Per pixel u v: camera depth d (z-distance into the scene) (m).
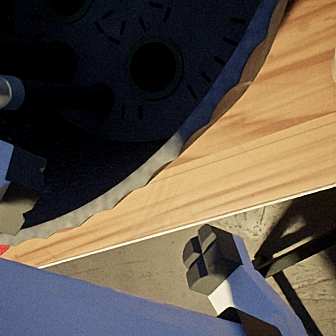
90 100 0.327
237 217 1.184
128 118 0.354
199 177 0.414
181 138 0.135
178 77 0.333
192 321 0.088
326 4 0.356
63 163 0.288
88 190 0.203
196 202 0.418
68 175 0.260
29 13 0.373
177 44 0.331
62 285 0.075
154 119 0.346
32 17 0.374
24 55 0.302
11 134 0.310
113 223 0.453
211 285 0.138
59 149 0.316
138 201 0.440
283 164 0.385
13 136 0.309
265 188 0.393
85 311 0.073
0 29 0.367
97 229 0.461
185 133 0.135
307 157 0.377
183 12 0.327
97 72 0.358
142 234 0.443
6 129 0.312
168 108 0.341
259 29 0.123
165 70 0.393
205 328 0.088
